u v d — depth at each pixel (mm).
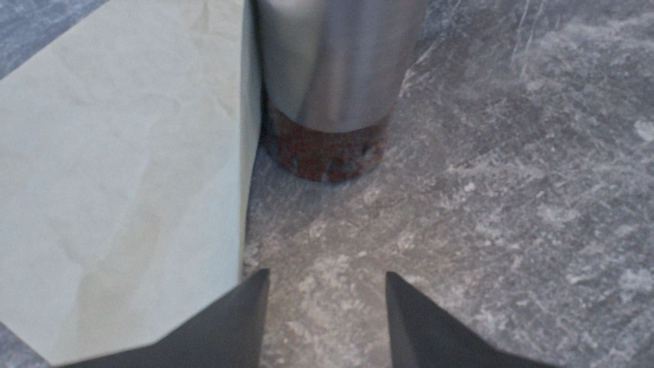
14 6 259
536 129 247
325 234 215
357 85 160
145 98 239
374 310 202
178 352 88
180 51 252
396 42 148
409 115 246
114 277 200
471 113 249
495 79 259
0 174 217
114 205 214
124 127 231
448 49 266
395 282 124
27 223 208
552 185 234
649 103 259
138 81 243
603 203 231
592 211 229
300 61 153
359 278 208
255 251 210
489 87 257
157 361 85
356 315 201
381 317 201
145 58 249
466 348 91
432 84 255
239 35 259
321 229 216
